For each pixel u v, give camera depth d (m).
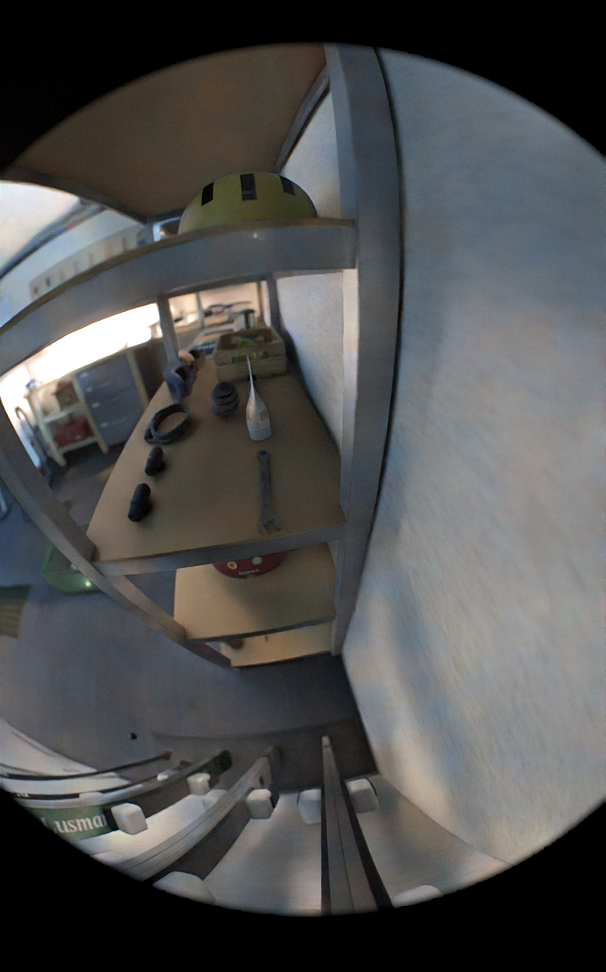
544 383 0.086
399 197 0.121
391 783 0.406
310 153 0.205
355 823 0.124
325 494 0.379
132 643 0.922
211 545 0.321
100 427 1.954
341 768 0.564
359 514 0.338
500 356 0.109
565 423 0.080
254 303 2.163
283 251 0.141
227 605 0.608
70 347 1.735
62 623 0.915
